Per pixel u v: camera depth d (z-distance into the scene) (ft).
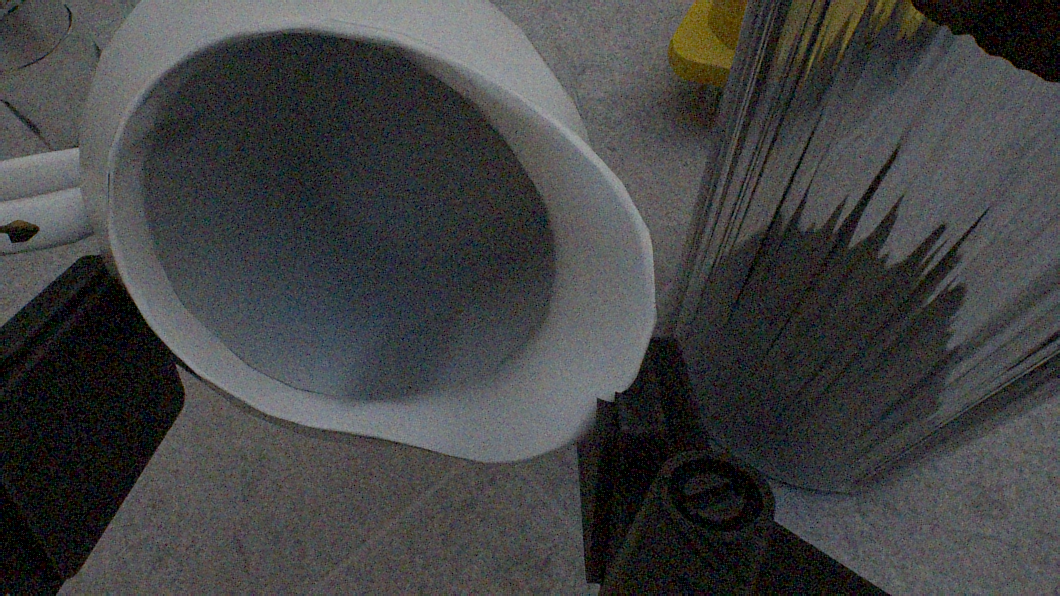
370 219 0.558
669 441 0.266
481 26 0.261
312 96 0.514
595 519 0.265
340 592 0.662
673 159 0.897
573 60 0.993
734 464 0.232
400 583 0.664
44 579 0.285
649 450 0.238
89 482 0.304
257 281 0.413
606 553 0.275
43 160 0.397
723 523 0.215
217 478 0.722
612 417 0.246
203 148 0.382
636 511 0.237
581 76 0.977
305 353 0.397
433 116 0.527
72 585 0.677
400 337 0.438
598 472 0.250
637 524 0.211
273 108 0.464
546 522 0.685
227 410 0.759
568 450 0.719
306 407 0.329
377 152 0.541
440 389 0.330
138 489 0.721
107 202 0.278
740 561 0.200
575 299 0.254
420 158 0.542
